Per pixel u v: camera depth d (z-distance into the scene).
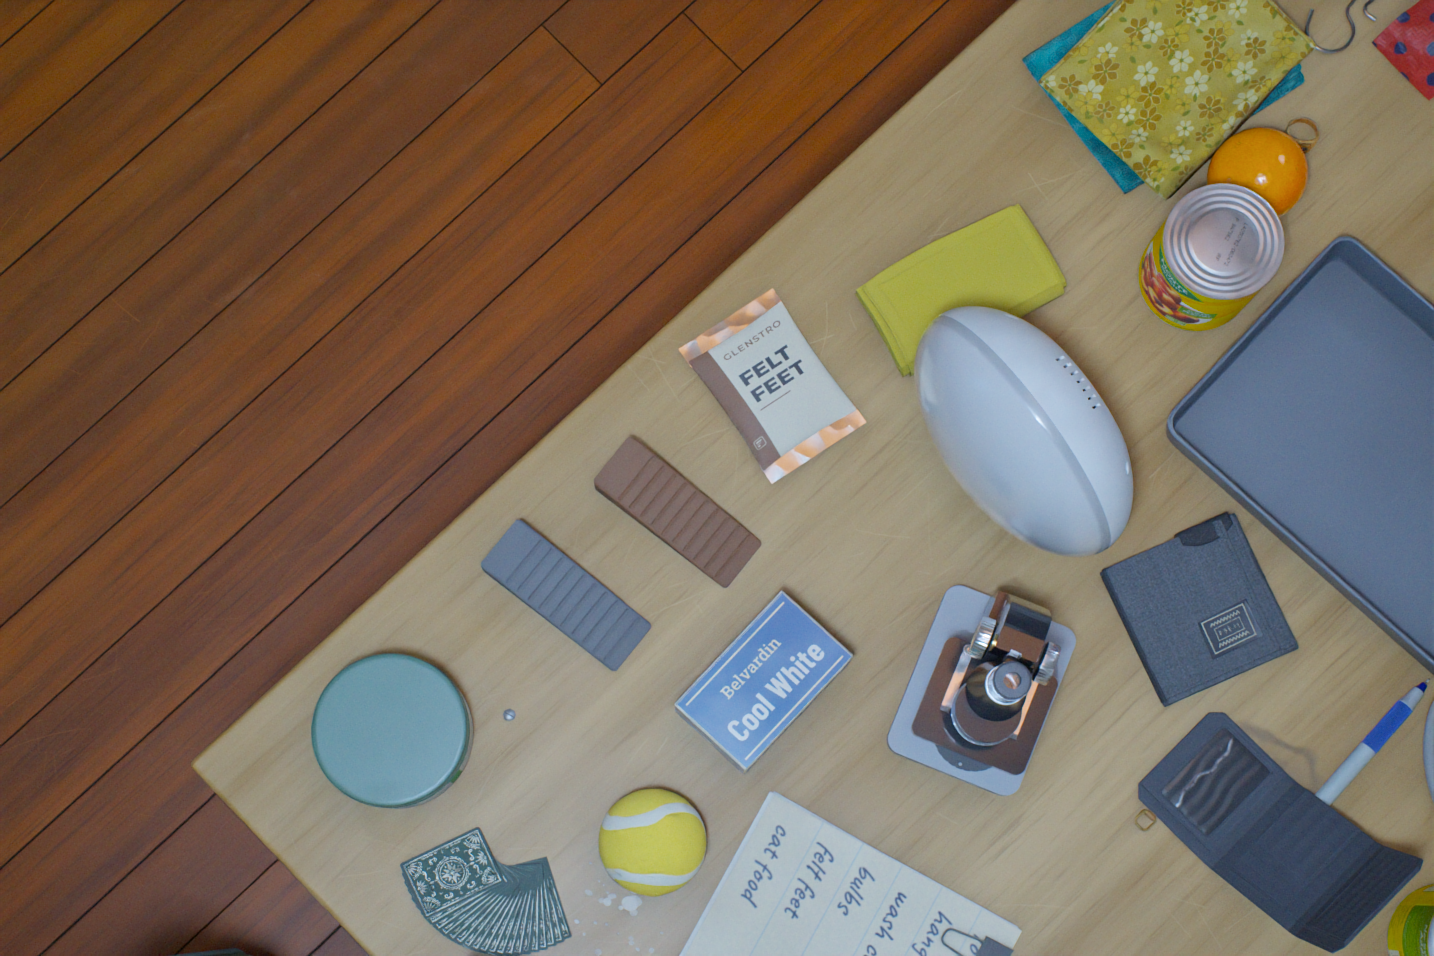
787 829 1.774
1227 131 1.820
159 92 2.615
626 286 2.592
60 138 2.607
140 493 2.555
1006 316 1.674
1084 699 1.797
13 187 2.599
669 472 1.792
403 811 1.779
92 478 2.557
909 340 1.812
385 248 2.595
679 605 1.802
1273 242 1.743
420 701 1.734
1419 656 1.781
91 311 2.585
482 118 2.616
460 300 2.588
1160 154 1.812
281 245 2.594
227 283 2.587
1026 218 1.832
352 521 2.554
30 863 2.501
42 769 2.514
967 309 1.687
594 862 1.776
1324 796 1.777
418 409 2.571
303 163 2.606
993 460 1.650
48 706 2.523
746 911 1.766
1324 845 1.749
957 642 1.708
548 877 1.773
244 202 2.600
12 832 2.505
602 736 1.788
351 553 2.549
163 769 2.515
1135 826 1.784
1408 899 1.766
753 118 2.620
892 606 1.804
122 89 2.615
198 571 2.544
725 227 2.603
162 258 2.590
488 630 1.798
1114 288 1.840
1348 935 1.662
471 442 2.567
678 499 1.794
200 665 2.531
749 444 1.813
